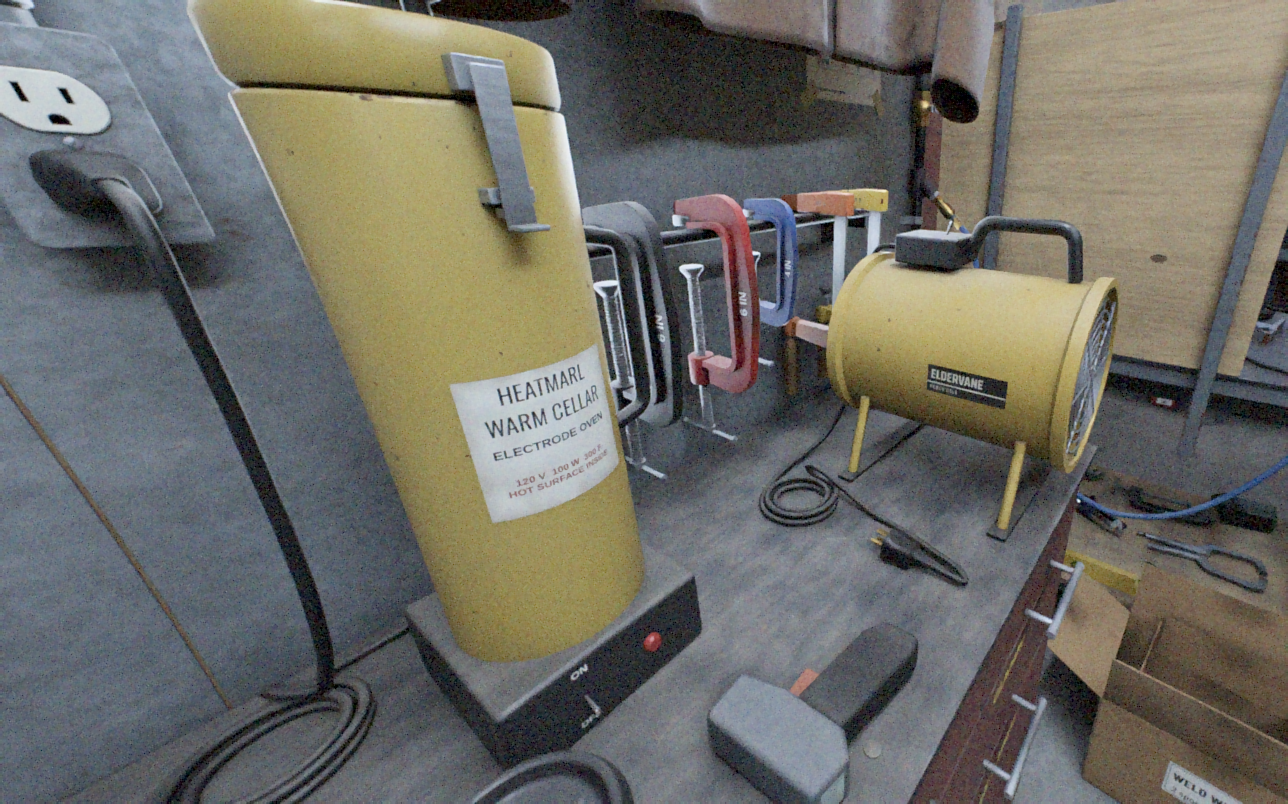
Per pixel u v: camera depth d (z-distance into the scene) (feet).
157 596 1.332
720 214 1.946
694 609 1.604
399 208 0.899
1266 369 3.751
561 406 1.157
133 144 1.064
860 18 2.170
